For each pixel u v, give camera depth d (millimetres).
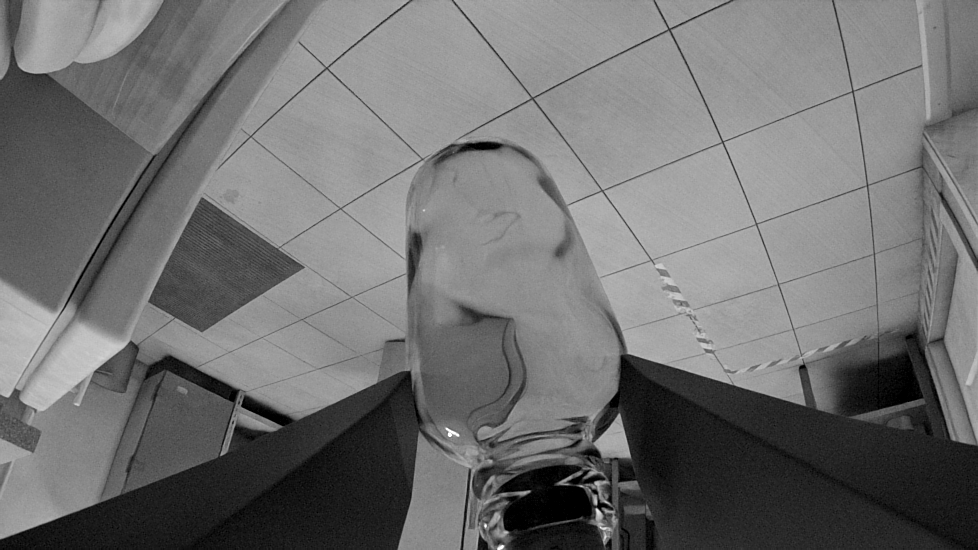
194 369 2614
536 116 1149
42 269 323
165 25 237
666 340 1905
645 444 67
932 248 1212
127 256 388
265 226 1554
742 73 987
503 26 971
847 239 1352
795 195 1247
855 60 906
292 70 1083
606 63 1017
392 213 1462
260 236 1598
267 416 3136
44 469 2040
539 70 1049
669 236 1434
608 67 1024
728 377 2125
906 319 1653
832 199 1236
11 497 1855
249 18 235
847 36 867
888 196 1193
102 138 387
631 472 3347
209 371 2626
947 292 1310
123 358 2358
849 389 2164
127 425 2460
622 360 79
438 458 1763
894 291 1524
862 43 871
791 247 1412
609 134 1169
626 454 3065
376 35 1005
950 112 945
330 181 1373
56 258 334
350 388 2559
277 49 599
